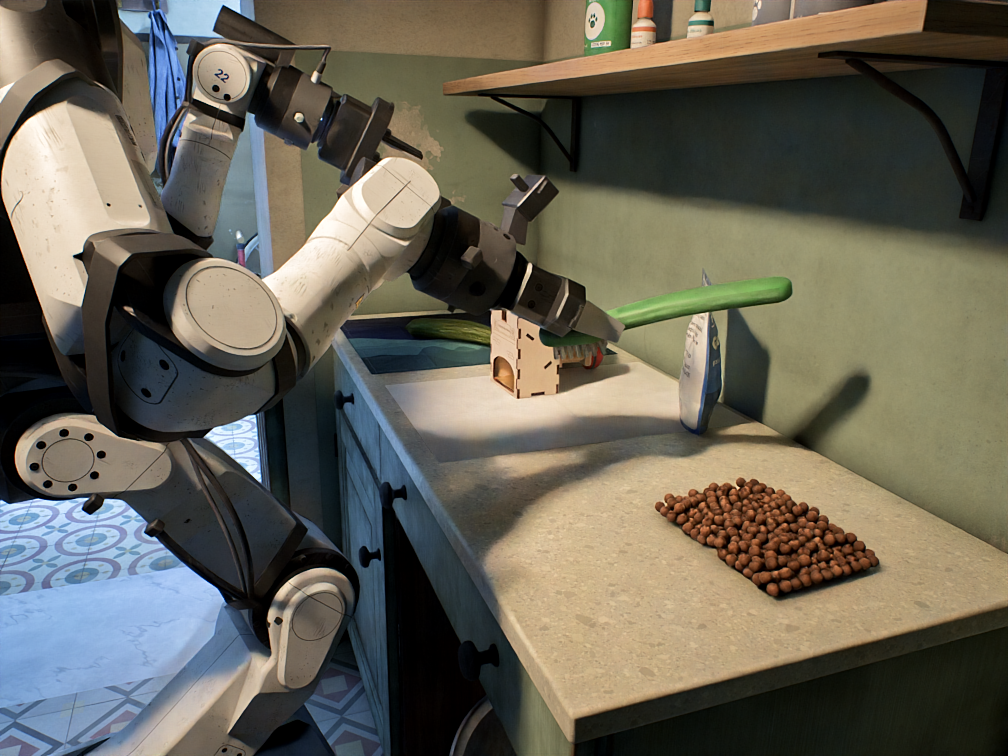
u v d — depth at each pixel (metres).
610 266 1.386
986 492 0.731
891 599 0.635
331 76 1.448
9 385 0.748
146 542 2.205
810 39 0.581
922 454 0.795
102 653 1.738
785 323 0.970
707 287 0.792
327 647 0.991
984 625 0.630
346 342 1.370
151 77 3.908
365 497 1.362
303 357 0.567
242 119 1.022
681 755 0.570
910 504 0.801
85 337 0.476
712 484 0.787
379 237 0.640
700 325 0.958
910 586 0.654
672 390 1.144
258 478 2.621
